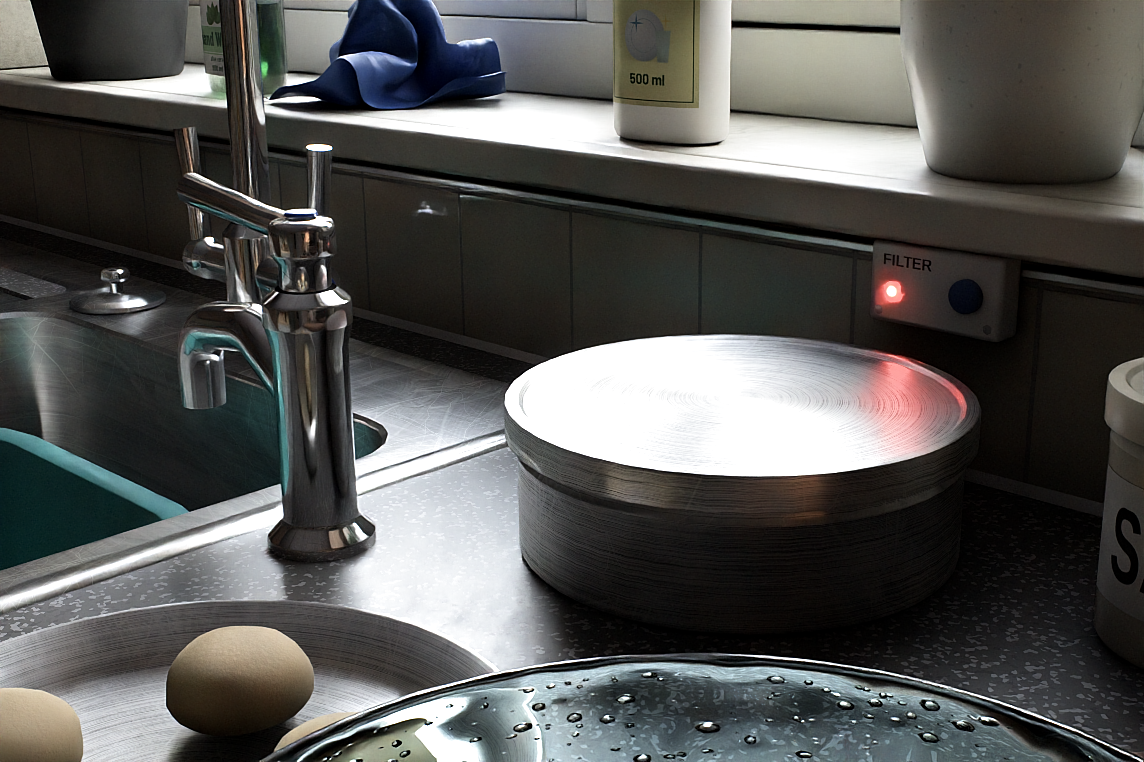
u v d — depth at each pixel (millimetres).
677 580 558
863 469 541
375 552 642
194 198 657
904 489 552
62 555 638
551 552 596
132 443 1006
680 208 787
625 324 861
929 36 692
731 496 538
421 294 991
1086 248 626
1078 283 654
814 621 559
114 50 1275
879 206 695
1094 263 625
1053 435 680
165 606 546
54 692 521
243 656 481
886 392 635
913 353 725
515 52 1133
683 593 558
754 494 536
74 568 621
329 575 620
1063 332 666
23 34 1428
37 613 589
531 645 556
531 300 914
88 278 1164
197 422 941
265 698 476
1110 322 649
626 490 551
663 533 554
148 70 1296
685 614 561
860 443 572
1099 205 641
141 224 1239
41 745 442
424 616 581
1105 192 672
